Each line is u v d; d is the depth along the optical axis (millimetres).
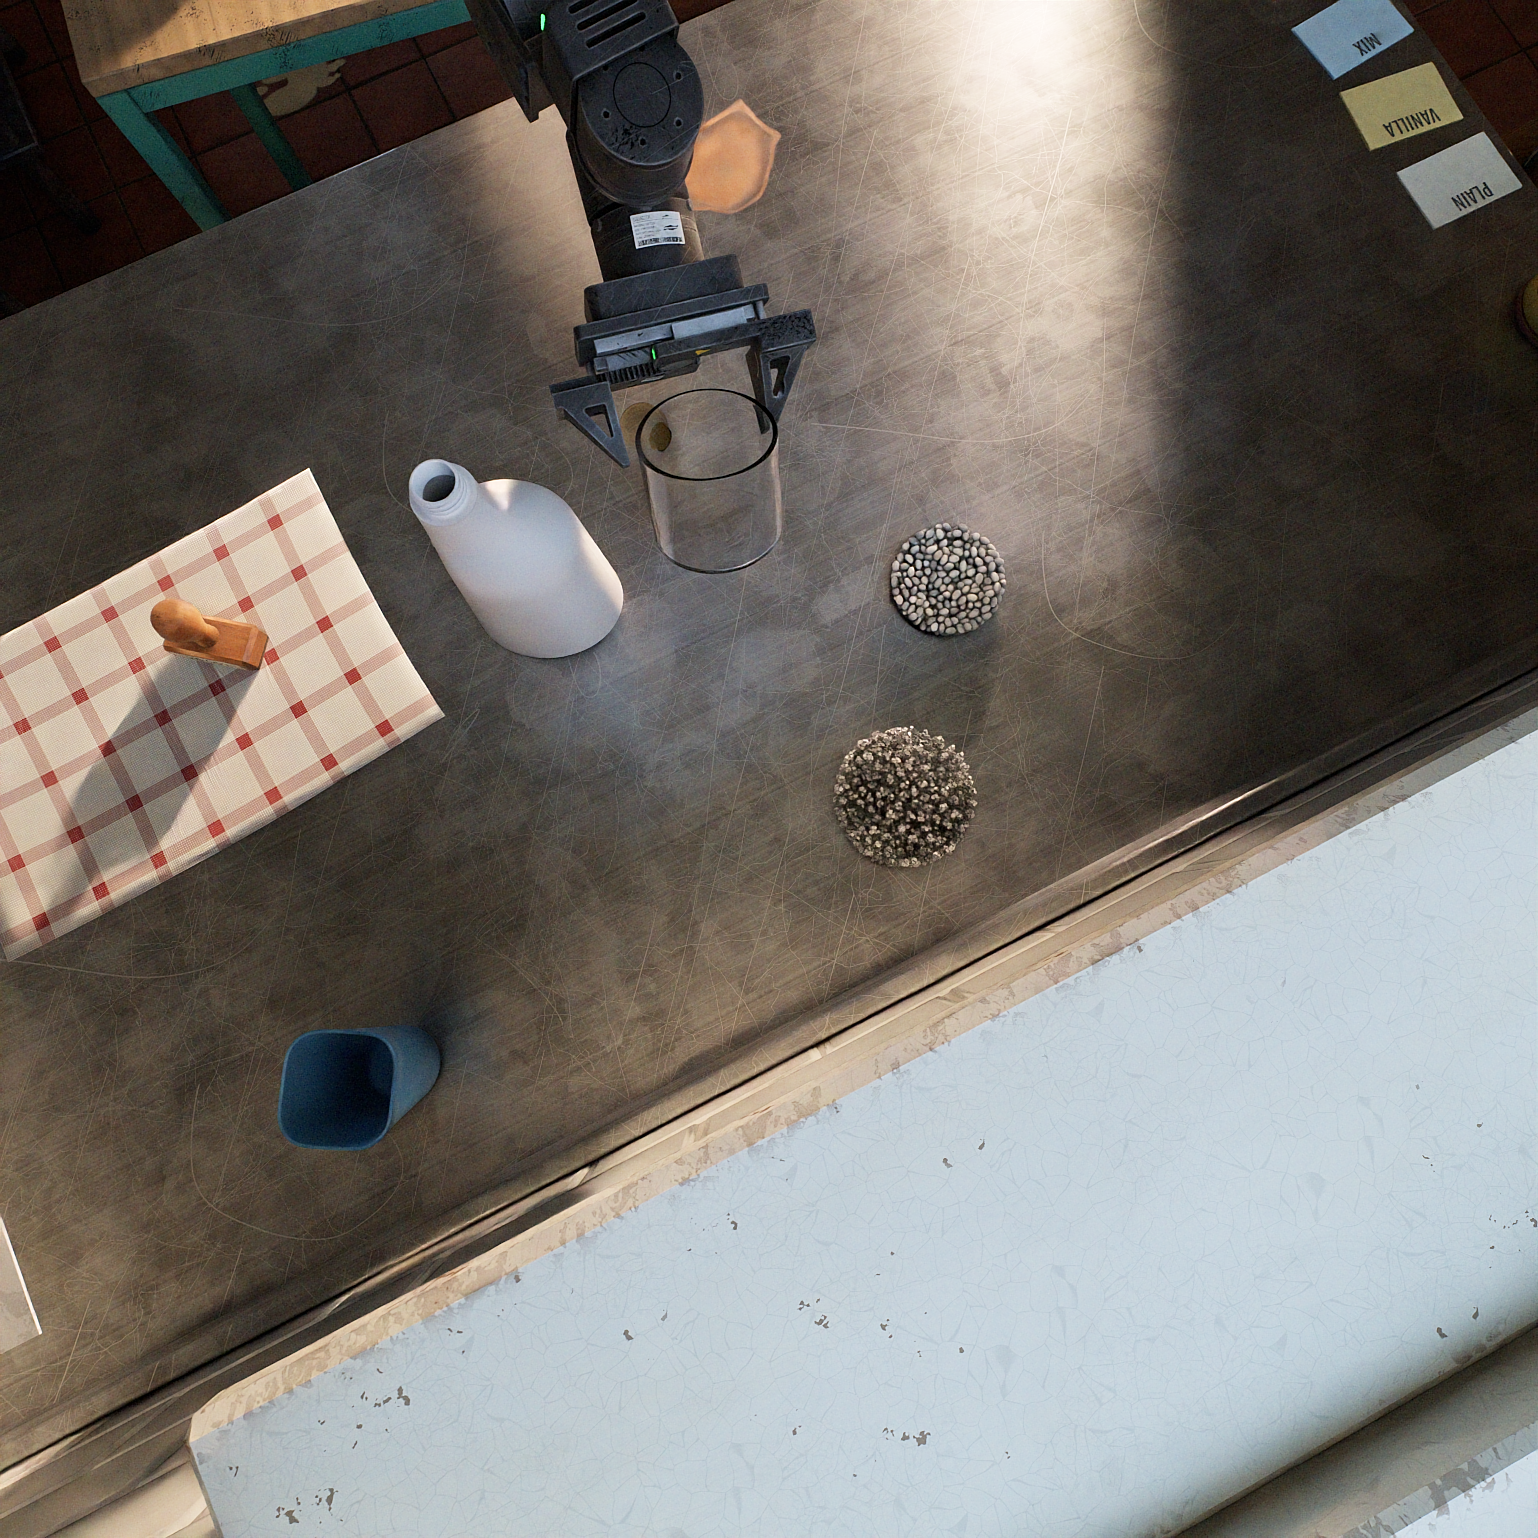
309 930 631
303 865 638
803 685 657
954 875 635
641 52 421
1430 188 714
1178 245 710
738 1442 243
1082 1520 239
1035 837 639
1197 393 691
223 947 630
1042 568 670
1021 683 656
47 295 1703
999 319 701
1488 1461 222
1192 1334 246
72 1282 597
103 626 664
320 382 695
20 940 630
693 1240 250
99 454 686
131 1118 613
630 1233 251
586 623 611
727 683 657
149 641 663
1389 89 728
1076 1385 244
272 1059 618
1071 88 731
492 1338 247
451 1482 241
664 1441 243
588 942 629
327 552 672
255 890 636
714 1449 242
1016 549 672
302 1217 603
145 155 803
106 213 1728
